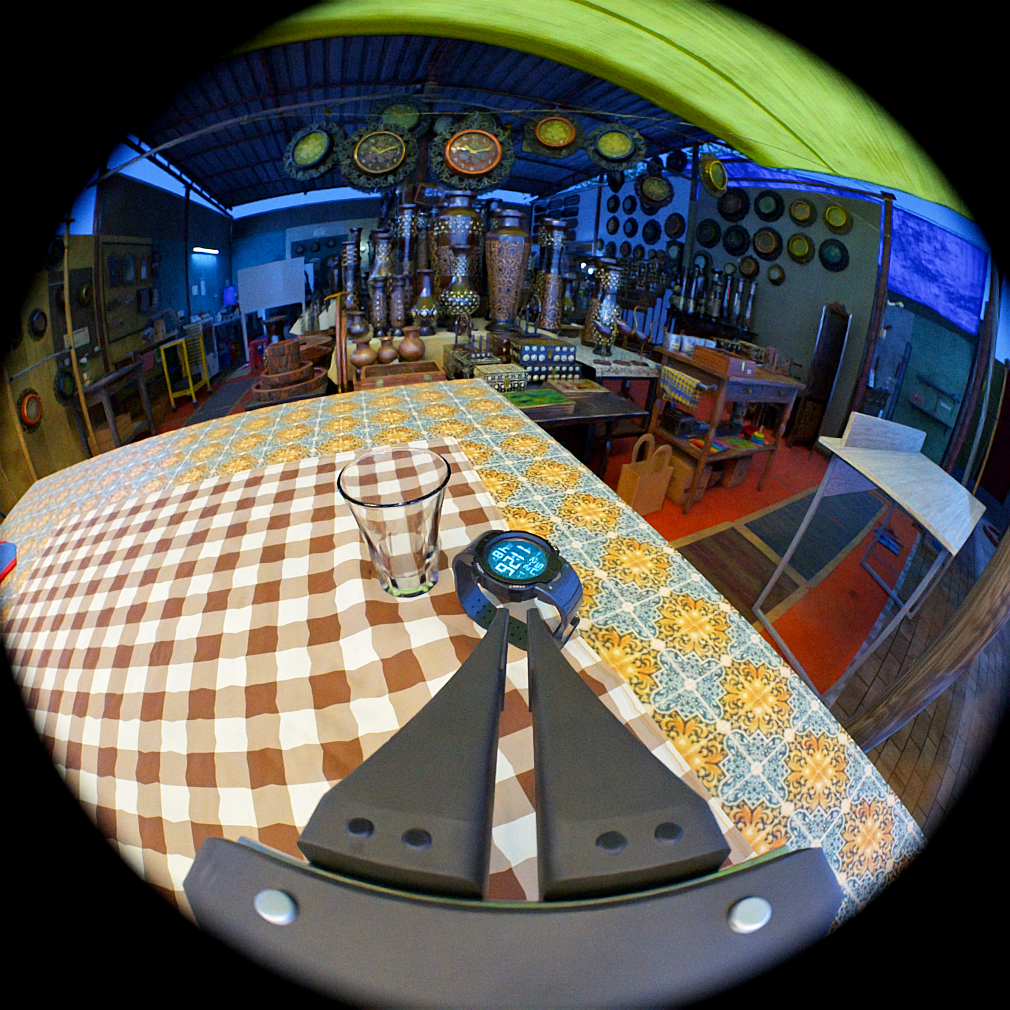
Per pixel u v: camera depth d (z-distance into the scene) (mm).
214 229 3597
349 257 1637
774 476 2275
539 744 69
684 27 548
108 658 152
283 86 1383
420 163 2151
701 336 3905
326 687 204
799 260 2372
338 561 298
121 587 217
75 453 1343
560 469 472
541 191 6079
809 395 2526
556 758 62
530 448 516
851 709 796
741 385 1459
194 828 89
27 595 135
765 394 1572
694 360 1491
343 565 292
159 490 363
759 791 148
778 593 1320
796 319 2673
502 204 6360
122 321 1770
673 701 214
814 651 1046
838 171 1422
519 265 1620
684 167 3010
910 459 917
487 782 57
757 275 2903
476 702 83
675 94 1431
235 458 449
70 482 346
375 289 1510
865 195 1402
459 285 1626
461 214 1531
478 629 260
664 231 3809
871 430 833
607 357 1897
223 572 269
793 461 2570
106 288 1393
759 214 2516
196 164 2065
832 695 866
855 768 137
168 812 87
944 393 2620
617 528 376
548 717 77
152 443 488
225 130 1674
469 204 1565
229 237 4358
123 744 105
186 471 410
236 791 124
